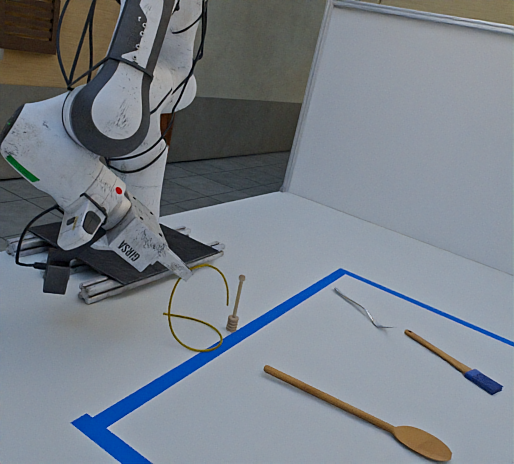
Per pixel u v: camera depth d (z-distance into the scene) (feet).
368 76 5.758
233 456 2.165
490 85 5.122
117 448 2.072
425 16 5.283
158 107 3.232
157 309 3.152
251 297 3.571
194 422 2.305
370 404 2.709
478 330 3.854
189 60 3.340
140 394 2.401
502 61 5.033
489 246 5.365
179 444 2.164
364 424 2.545
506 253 5.288
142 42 2.212
